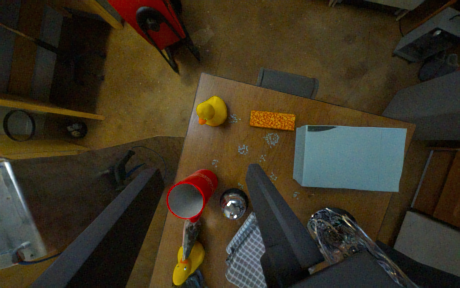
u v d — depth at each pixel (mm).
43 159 260
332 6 947
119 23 997
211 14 994
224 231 302
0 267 231
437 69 887
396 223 1005
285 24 972
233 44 997
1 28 830
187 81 1028
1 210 224
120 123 1072
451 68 869
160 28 644
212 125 273
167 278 315
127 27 1029
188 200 254
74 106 1083
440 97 680
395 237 1011
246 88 284
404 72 949
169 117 1049
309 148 235
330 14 953
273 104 283
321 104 278
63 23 1053
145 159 508
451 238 740
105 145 1087
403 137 227
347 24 951
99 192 331
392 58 948
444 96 667
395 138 228
